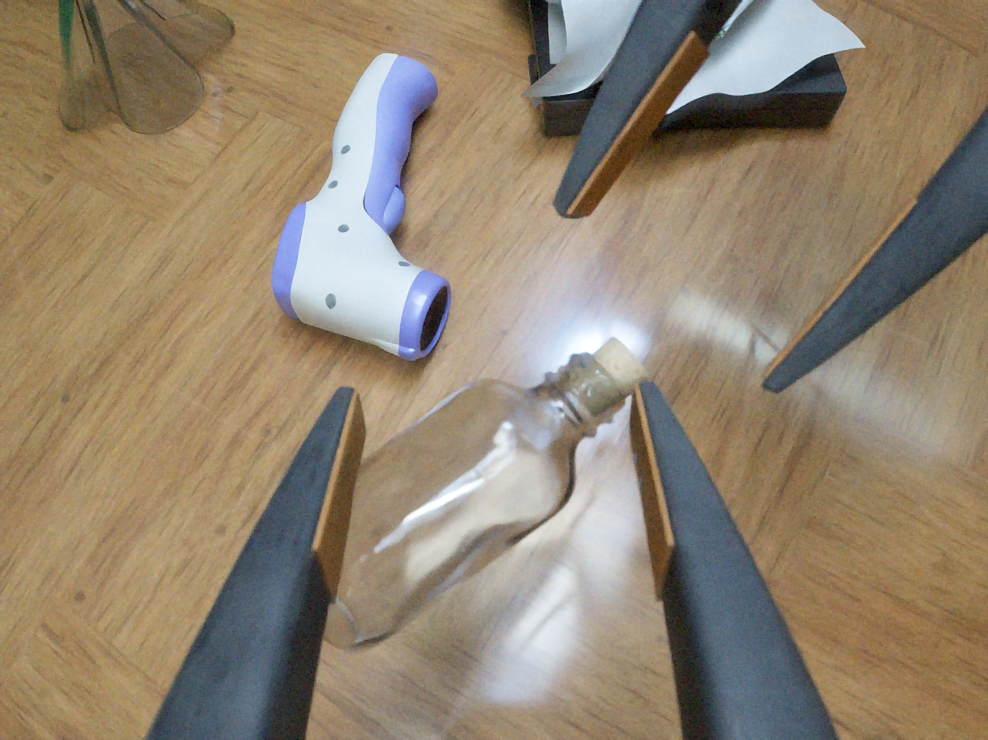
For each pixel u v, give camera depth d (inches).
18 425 13.74
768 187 14.67
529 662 11.62
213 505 12.91
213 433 13.42
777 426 12.80
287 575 5.13
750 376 13.18
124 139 16.32
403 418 13.31
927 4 16.62
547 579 12.10
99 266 15.01
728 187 14.71
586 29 13.05
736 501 12.37
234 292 14.51
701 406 13.04
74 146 16.40
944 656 11.07
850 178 14.66
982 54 15.92
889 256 5.41
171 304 14.51
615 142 6.34
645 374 7.06
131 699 11.67
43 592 12.45
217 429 13.45
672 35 5.86
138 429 13.55
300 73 16.63
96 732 11.47
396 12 17.20
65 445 13.52
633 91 6.13
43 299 14.81
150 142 16.21
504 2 17.09
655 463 5.99
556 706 11.33
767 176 14.77
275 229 15.00
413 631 11.92
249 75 16.75
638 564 12.09
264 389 13.69
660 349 13.49
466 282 14.25
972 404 12.67
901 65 15.82
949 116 15.19
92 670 11.88
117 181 15.85
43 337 14.46
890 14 16.48
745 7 13.80
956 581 11.52
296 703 4.76
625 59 6.09
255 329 14.17
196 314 14.38
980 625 11.19
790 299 13.70
